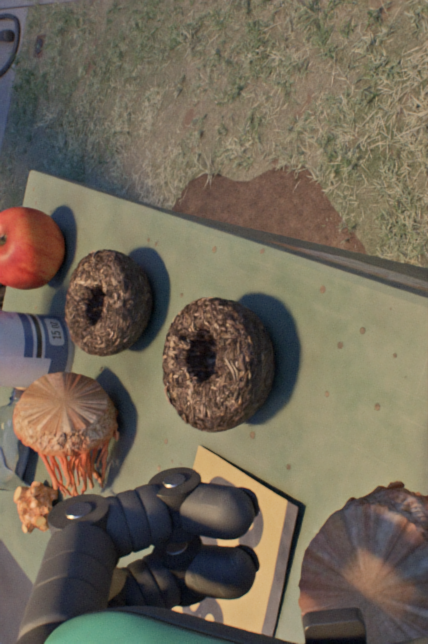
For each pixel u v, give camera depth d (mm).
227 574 253
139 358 554
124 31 2397
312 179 1672
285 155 1753
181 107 2110
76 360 630
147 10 2281
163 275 538
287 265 438
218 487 257
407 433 363
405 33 1506
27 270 625
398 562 266
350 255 875
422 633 254
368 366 385
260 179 1809
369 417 382
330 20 1671
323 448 405
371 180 1545
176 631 172
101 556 233
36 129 2868
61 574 218
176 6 2159
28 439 524
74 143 2567
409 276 728
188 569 260
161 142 2176
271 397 440
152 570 259
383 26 1547
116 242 594
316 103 1685
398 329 372
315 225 1650
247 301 464
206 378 448
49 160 2749
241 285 469
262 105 1835
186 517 255
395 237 1466
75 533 237
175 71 2148
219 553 259
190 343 447
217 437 476
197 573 258
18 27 3020
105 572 229
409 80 1489
